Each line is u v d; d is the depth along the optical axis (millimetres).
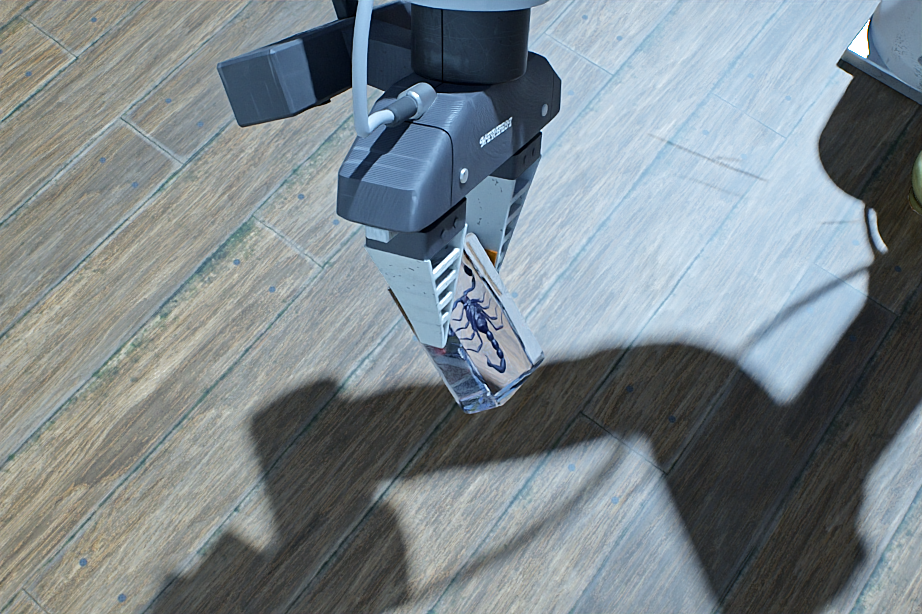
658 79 858
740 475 708
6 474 697
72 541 678
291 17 879
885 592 675
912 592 676
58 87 841
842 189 814
